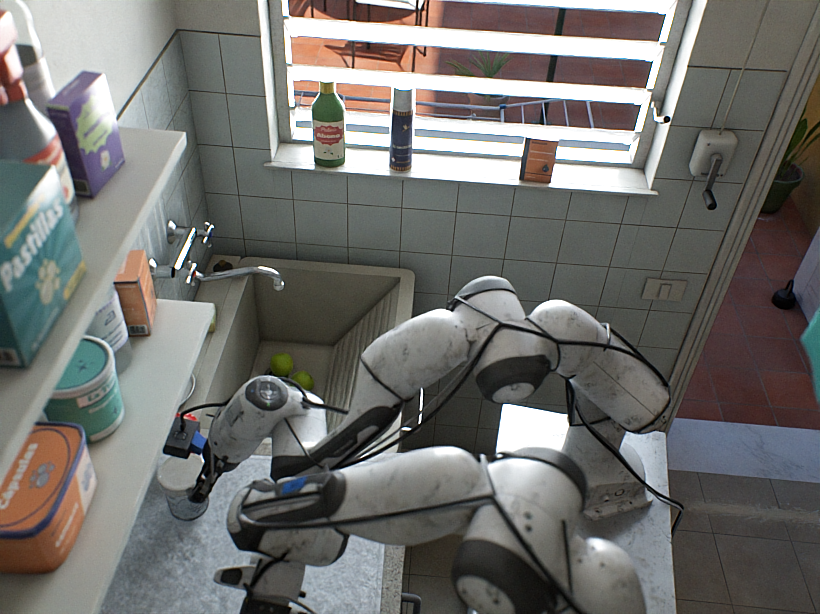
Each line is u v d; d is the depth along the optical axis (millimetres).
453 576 879
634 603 892
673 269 2279
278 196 2198
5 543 1007
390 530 975
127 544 1565
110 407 1205
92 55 1474
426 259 2311
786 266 3812
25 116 928
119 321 1281
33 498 1027
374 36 2034
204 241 1907
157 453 1222
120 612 1465
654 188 2106
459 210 2190
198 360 1995
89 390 1147
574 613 892
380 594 1509
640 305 2375
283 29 1997
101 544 1098
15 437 794
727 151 1961
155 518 1610
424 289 2387
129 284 1317
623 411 1425
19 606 1031
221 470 1455
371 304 2351
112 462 1198
